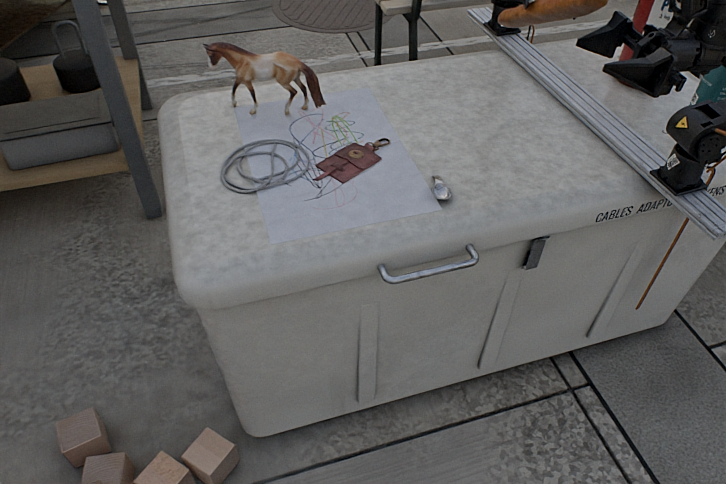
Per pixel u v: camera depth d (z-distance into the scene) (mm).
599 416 1378
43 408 1362
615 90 1275
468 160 1081
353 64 2575
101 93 1744
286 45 2691
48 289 1619
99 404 1372
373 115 1182
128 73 2046
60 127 1613
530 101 1235
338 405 1288
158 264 1696
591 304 1317
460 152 1098
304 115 1176
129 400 1382
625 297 1346
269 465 1277
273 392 1159
